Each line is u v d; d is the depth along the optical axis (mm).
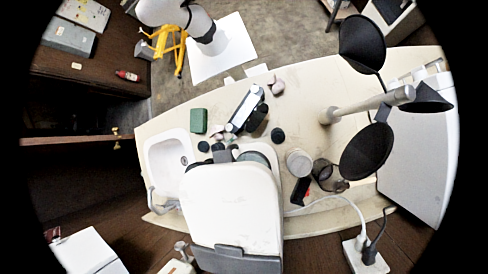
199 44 474
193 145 503
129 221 506
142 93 1660
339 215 296
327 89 347
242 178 157
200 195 178
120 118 2246
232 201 162
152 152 628
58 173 492
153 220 500
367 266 106
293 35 1153
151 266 233
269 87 405
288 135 392
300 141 381
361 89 307
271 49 1240
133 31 1459
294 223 346
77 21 559
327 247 220
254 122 361
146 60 1768
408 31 314
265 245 149
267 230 148
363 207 272
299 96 377
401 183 175
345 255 170
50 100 2031
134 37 1493
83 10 576
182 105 517
